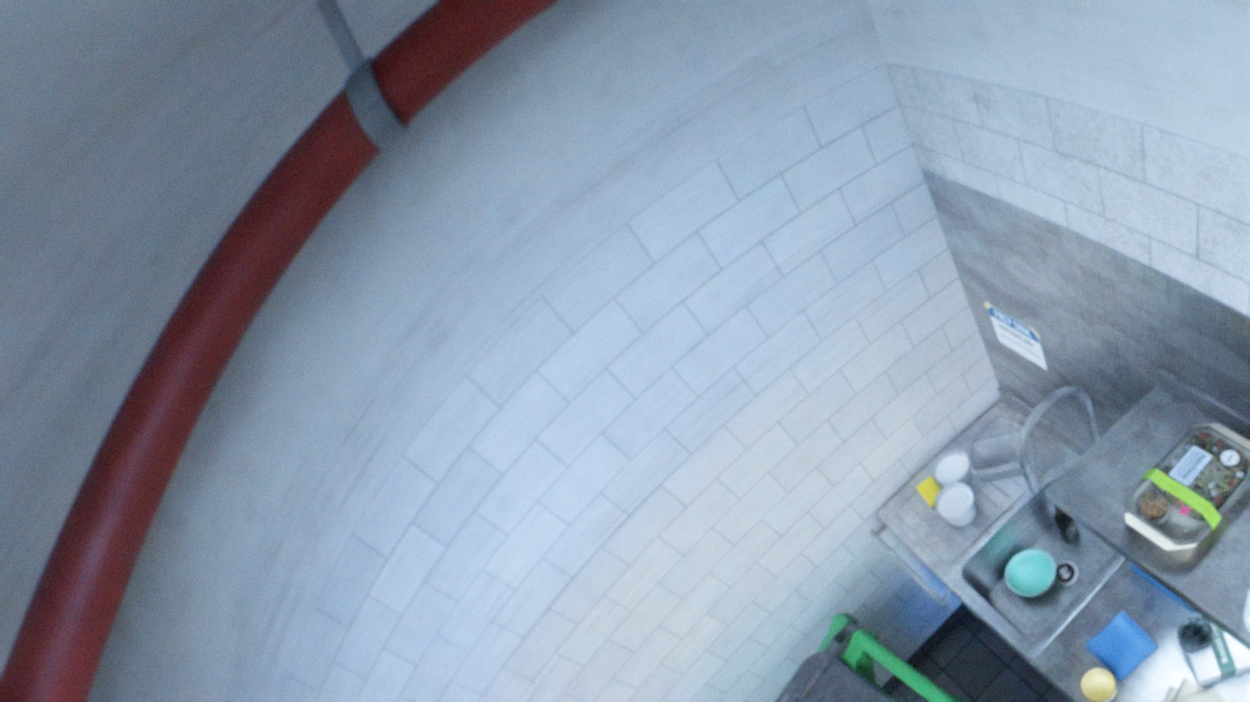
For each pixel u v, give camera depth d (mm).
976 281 1443
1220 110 665
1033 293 1302
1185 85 665
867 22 890
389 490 534
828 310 1240
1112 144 821
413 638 644
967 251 1355
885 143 1102
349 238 308
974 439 1855
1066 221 1037
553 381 780
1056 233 1075
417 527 610
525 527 837
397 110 92
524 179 559
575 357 800
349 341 376
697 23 648
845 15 847
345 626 477
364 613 521
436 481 626
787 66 831
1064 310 1270
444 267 501
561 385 798
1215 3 550
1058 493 1096
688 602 1300
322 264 274
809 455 1421
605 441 931
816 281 1171
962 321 1609
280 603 313
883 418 1570
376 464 495
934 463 1724
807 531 1547
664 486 1102
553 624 971
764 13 729
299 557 355
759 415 1233
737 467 1251
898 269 1335
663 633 1267
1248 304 903
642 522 1090
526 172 555
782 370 1224
